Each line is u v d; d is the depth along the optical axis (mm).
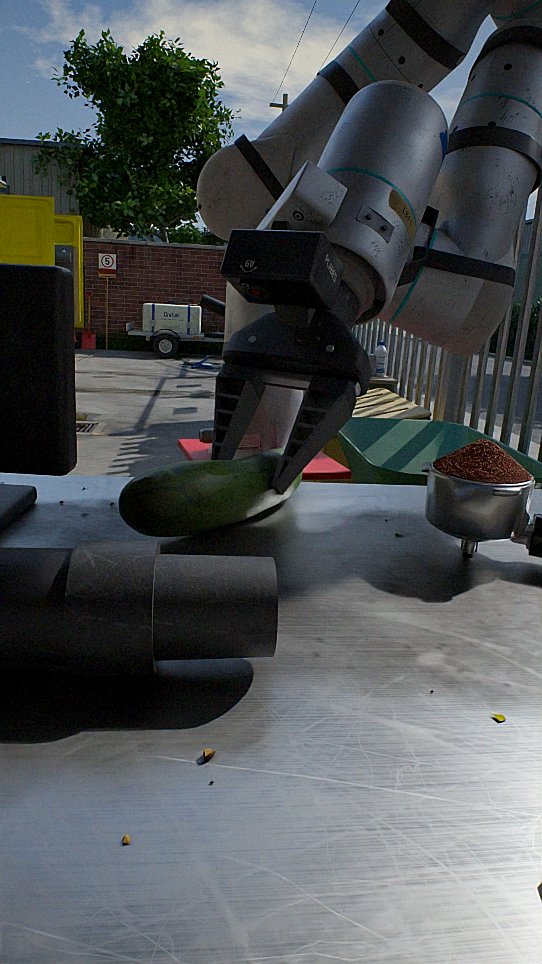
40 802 178
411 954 141
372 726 221
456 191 593
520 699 242
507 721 228
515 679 254
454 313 584
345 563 360
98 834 168
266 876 159
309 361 431
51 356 347
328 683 245
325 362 426
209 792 186
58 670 242
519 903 155
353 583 336
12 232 6026
